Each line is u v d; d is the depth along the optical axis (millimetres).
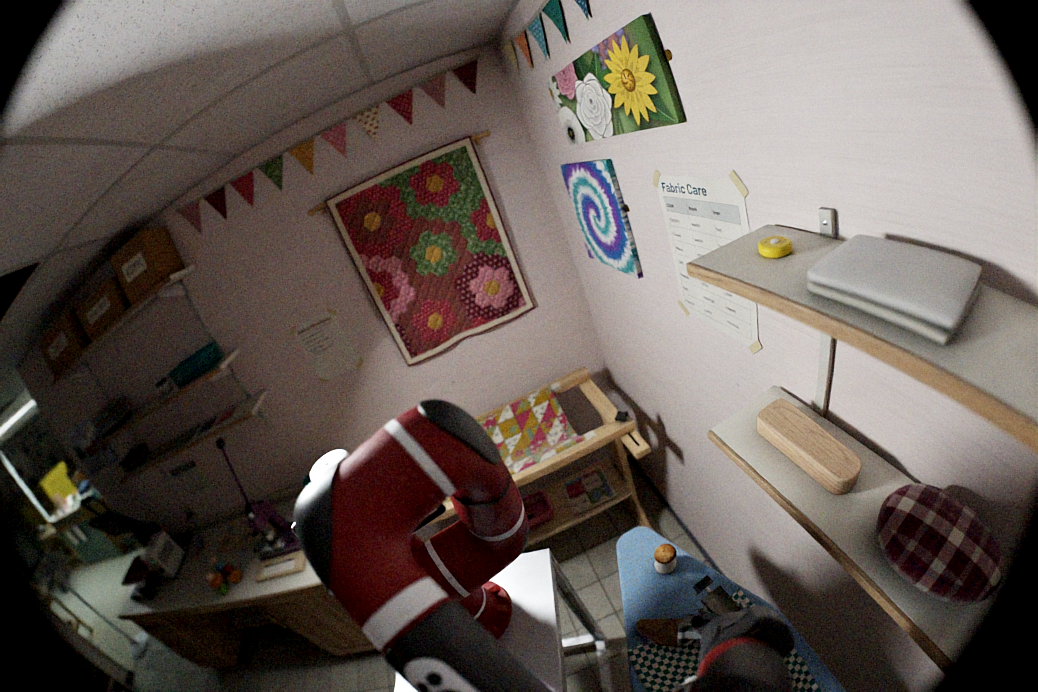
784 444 521
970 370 158
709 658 243
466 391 1779
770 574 914
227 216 1251
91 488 2673
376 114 1281
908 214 287
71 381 1173
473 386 1779
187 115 644
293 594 1159
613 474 1752
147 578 1241
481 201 1492
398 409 1725
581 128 992
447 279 1558
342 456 582
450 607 280
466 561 603
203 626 1356
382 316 1542
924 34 157
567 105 995
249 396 1503
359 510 314
